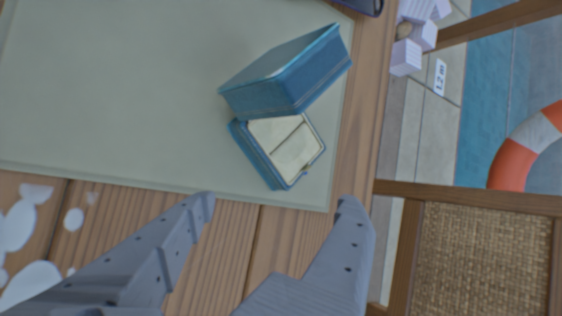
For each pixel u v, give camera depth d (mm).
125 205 185
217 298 216
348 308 52
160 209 196
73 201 171
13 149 155
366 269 76
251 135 207
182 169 201
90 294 68
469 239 522
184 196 204
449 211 555
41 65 161
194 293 207
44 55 162
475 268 505
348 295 67
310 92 155
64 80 167
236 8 225
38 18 161
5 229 154
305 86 153
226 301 220
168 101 197
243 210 228
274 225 243
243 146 220
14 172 157
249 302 51
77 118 170
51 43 164
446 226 551
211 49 214
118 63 181
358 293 68
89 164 173
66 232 169
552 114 907
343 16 286
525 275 460
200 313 209
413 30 878
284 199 246
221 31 218
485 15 1261
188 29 205
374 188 663
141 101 188
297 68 149
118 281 72
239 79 177
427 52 1508
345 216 97
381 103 319
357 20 301
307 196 259
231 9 223
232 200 224
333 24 163
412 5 798
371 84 311
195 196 112
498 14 1219
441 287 531
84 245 173
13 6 156
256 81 153
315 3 267
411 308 555
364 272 75
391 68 843
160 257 86
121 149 182
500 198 502
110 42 179
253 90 163
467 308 498
